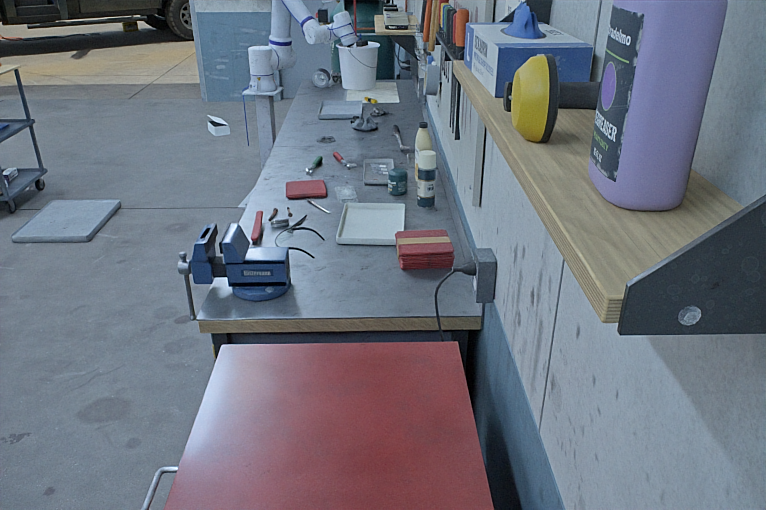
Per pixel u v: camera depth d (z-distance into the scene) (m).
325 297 1.776
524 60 0.817
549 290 1.082
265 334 1.775
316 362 1.469
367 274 1.895
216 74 7.387
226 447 1.228
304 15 3.944
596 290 0.400
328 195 2.459
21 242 4.128
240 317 1.685
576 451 0.947
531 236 1.200
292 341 1.788
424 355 1.493
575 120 0.738
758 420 0.497
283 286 1.785
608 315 0.390
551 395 1.077
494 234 1.563
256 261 1.747
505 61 0.816
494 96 0.836
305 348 1.518
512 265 1.366
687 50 0.438
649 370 0.693
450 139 2.201
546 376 1.101
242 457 1.205
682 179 0.484
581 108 0.770
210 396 1.362
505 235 1.434
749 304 0.381
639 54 0.451
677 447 0.631
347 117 3.444
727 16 0.534
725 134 0.539
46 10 10.239
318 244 2.076
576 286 0.938
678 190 0.487
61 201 4.659
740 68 0.516
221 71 7.373
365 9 4.715
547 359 1.099
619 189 0.494
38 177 4.814
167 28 12.930
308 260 1.975
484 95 0.850
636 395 0.728
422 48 2.964
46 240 4.125
